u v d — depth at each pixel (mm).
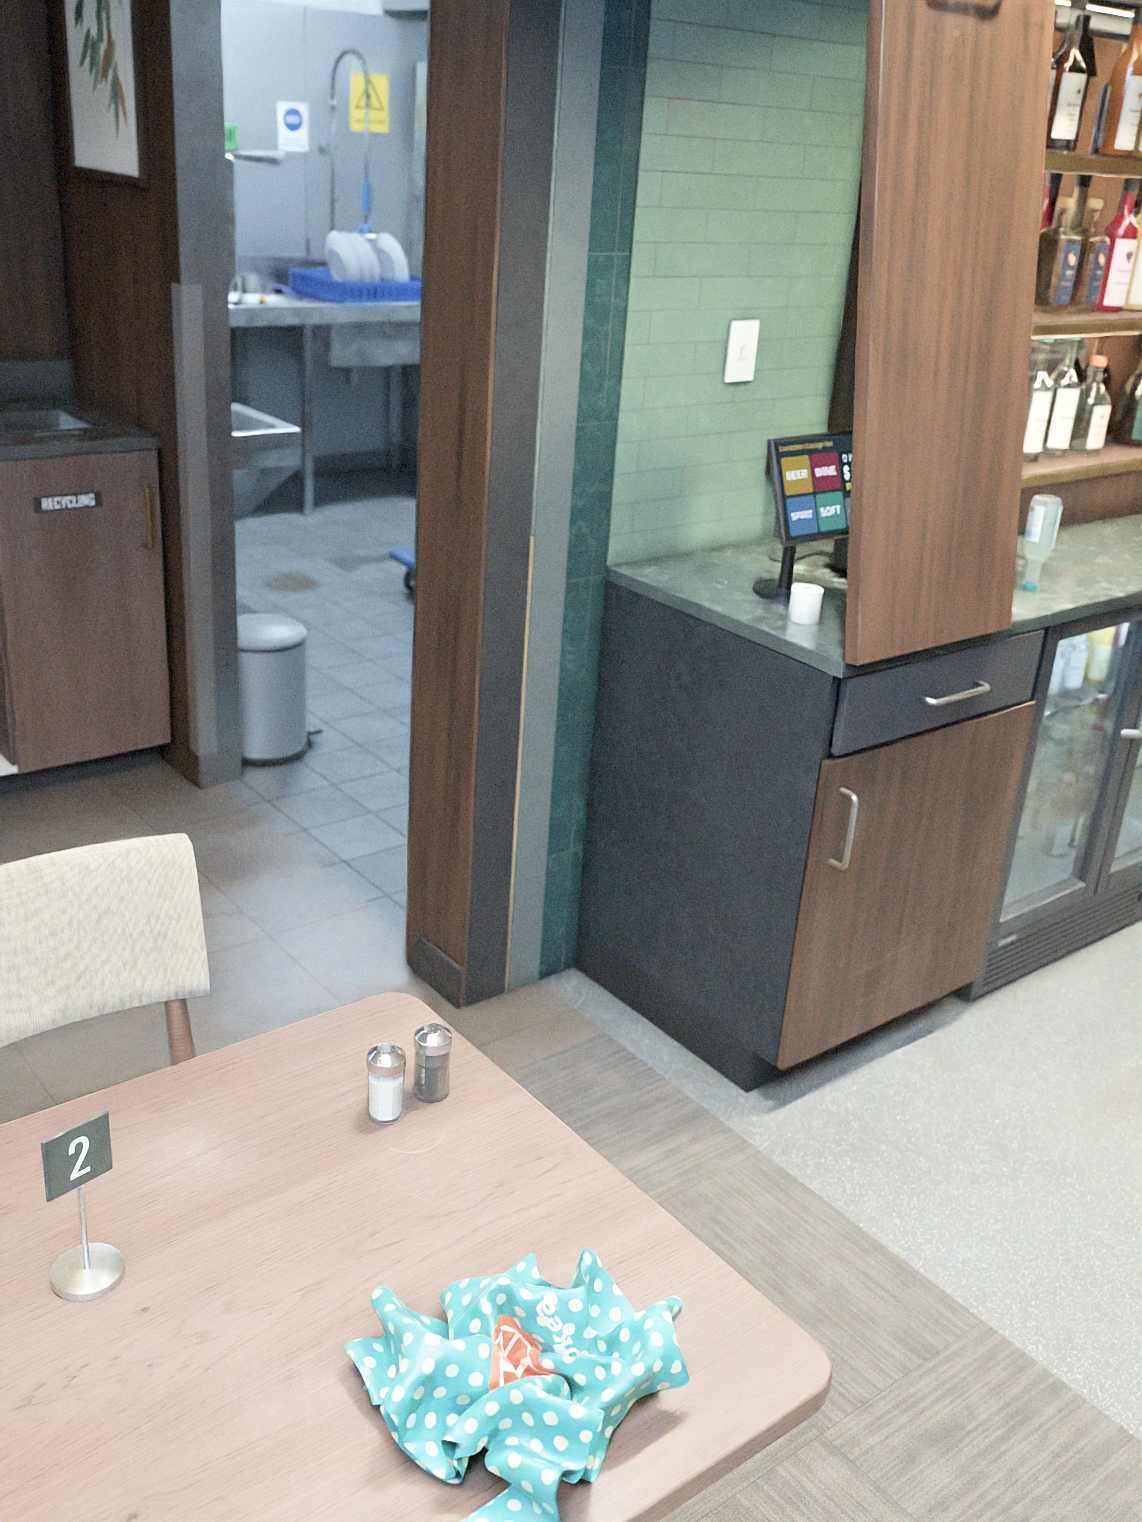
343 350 6500
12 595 3547
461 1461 1115
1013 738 2833
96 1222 1356
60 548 3581
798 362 2974
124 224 3564
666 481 2861
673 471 2863
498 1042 2931
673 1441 1174
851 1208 2547
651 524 2876
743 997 2782
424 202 2565
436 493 2721
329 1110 1530
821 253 2905
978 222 2331
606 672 2913
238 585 5556
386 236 6641
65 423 3818
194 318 3431
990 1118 2811
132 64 3333
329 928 3292
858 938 2738
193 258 3381
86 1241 1278
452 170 2483
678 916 2888
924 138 2210
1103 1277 2432
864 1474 2040
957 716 2681
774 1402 1217
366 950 3216
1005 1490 2031
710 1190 2565
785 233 2826
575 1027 2998
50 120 3762
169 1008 1972
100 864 1875
